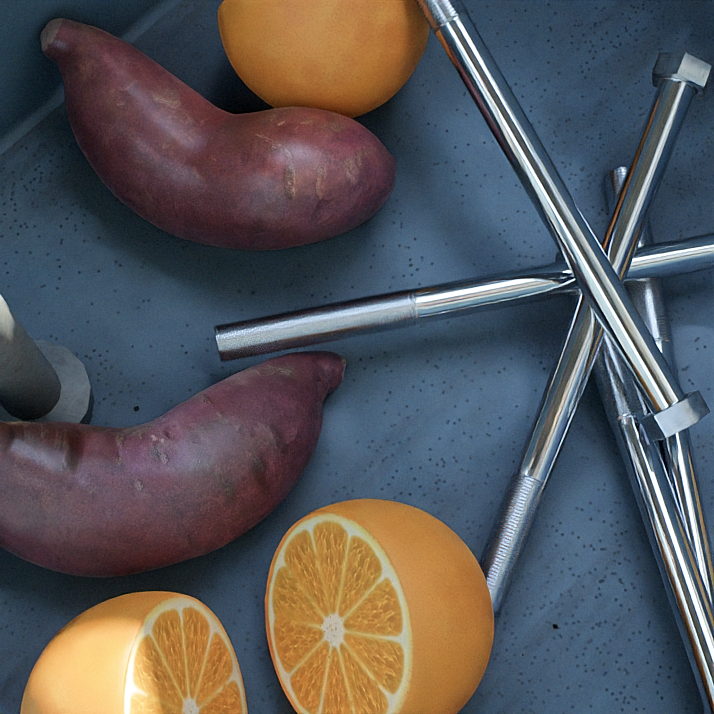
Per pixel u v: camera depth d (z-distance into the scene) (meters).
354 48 0.574
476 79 0.562
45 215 0.635
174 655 0.508
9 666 0.570
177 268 0.627
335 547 0.516
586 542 0.590
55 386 0.571
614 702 0.569
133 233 0.632
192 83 0.657
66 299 0.622
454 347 0.617
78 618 0.509
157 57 0.662
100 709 0.470
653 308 0.605
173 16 0.669
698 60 0.581
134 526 0.528
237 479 0.533
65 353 0.591
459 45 0.563
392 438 0.603
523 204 0.640
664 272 0.597
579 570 0.586
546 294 0.591
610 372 0.590
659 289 0.610
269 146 0.565
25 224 0.633
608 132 0.652
